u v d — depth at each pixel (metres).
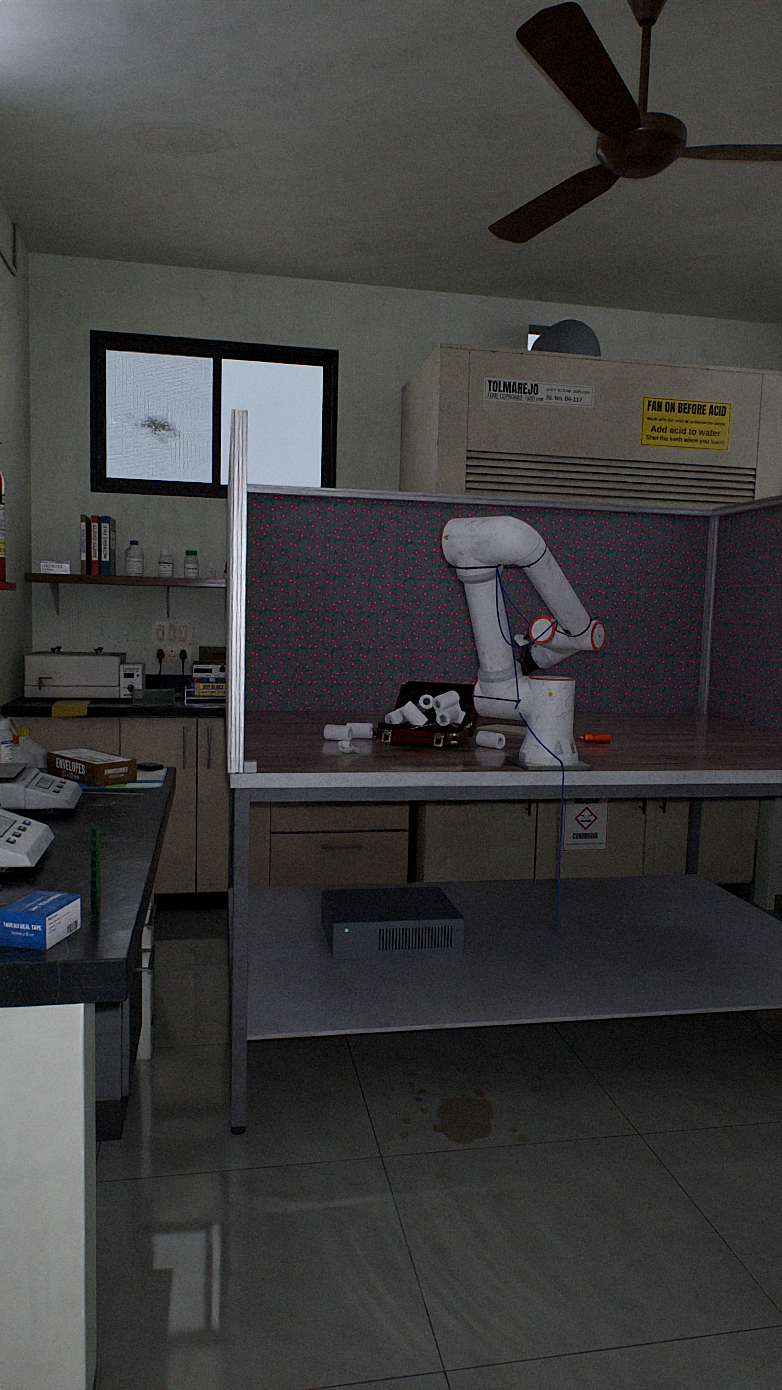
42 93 2.678
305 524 3.317
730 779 2.325
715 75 2.496
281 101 2.685
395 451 4.290
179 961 3.237
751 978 2.643
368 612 3.392
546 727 2.264
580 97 1.950
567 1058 2.610
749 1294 1.718
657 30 2.312
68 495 4.038
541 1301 1.686
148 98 2.689
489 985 2.542
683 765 2.376
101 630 4.122
